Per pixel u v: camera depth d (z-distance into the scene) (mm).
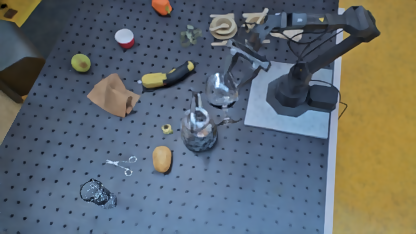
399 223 1833
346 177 1946
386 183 1933
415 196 1901
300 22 868
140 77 1343
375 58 2334
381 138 2061
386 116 2130
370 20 944
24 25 2419
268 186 1147
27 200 1118
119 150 1201
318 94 1233
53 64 1365
